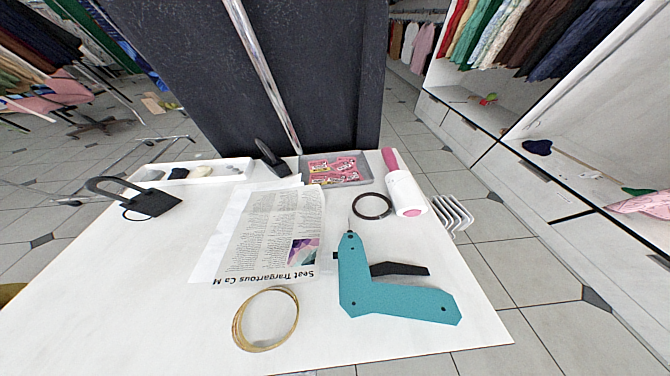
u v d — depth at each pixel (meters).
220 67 0.271
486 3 1.127
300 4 0.219
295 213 0.285
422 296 0.180
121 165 1.657
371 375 0.651
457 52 1.423
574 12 0.761
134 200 0.261
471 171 1.430
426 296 0.180
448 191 1.284
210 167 0.369
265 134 0.398
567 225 0.873
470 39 1.292
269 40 0.243
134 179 0.346
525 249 0.963
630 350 0.674
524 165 1.038
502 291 0.826
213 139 0.377
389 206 0.278
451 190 1.290
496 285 0.845
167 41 0.238
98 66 4.085
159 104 2.560
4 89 0.858
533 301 0.795
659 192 0.574
